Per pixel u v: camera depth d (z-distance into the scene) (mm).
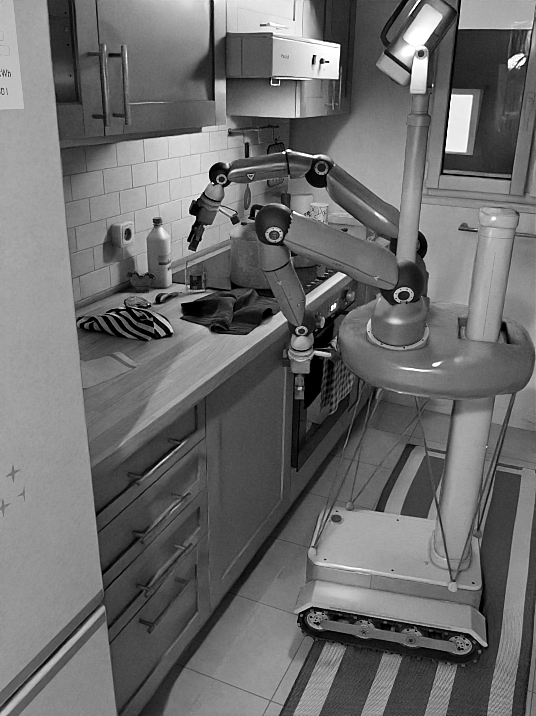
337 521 2199
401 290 1540
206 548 1828
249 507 2094
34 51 850
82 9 1382
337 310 2481
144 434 1353
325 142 3222
